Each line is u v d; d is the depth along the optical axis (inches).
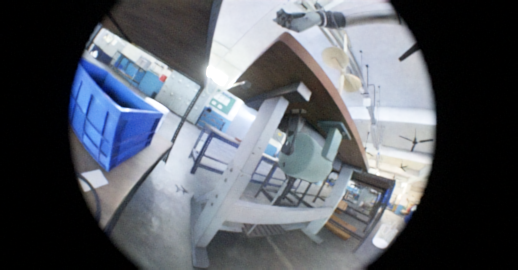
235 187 11.66
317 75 8.86
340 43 32.37
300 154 14.10
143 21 9.35
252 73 14.12
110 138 6.37
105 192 3.90
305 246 18.94
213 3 5.46
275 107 13.04
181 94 144.69
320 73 9.04
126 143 10.41
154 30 12.09
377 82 63.60
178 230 12.21
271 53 9.19
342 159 28.37
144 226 8.10
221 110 186.62
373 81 66.71
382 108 77.81
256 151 12.49
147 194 14.83
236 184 11.69
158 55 25.14
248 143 13.92
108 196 3.96
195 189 28.62
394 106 62.53
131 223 6.59
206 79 27.74
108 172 6.10
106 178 5.23
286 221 16.04
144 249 4.42
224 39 128.67
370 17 4.42
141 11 6.68
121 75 106.25
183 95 146.00
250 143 13.49
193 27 10.04
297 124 16.06
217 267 8.17
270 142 227.77
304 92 10.86
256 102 20.00
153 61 132.48
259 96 18.86
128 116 8.70
